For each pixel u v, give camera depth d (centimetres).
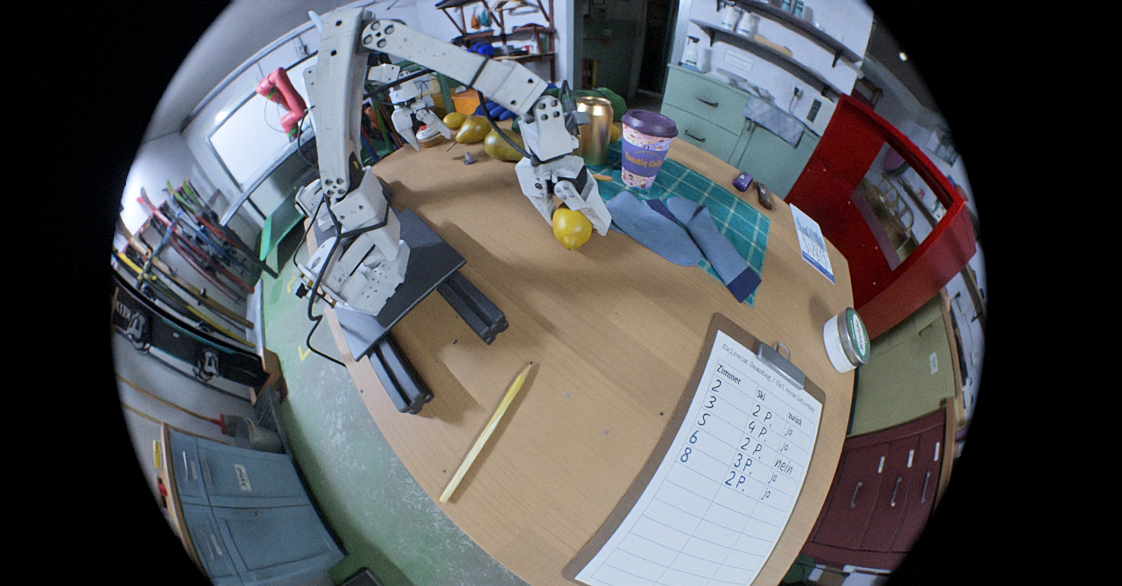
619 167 38.5
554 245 29.7
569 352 23.3
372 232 18.2
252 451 41.9
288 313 115.4
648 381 21.5
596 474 17.7
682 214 32.1
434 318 25.4
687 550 12.6
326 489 65.8
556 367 22.6
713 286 26.3
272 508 31.6
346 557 48.0
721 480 15.7
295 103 70.6
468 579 53.4
